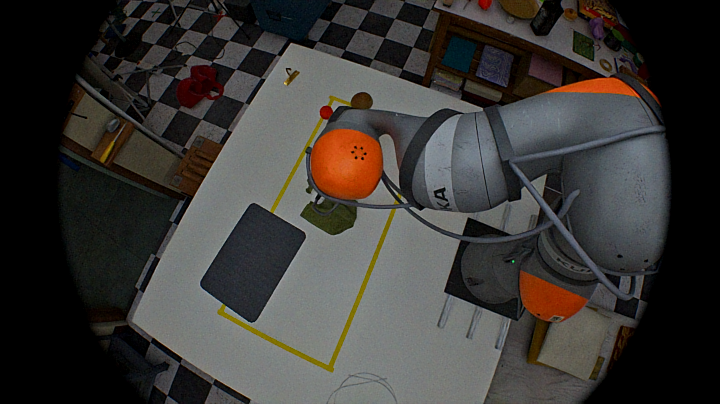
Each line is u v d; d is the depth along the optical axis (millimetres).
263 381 844
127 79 2090
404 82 1190
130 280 1598
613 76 273
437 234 990
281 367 858
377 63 2083
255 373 851
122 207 1747
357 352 874
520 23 1291
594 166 233
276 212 1018
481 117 317
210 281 938
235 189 1046
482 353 867
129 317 1526
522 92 1719
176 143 1891
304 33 2075
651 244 194
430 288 934
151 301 916
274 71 1214
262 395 829
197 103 1992
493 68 1791
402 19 2228
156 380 1413
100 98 985
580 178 249
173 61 2129
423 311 912
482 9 1316
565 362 1179
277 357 868
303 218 1011
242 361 862
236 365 858
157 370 1335
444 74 1915
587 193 237
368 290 934
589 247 243
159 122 1948
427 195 348
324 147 425
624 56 1223
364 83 1189
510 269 716
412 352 872
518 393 1326
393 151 1090
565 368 1181
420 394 831
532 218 986
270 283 938
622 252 214
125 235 1688
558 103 282
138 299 1563
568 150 242
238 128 1127
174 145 1887
